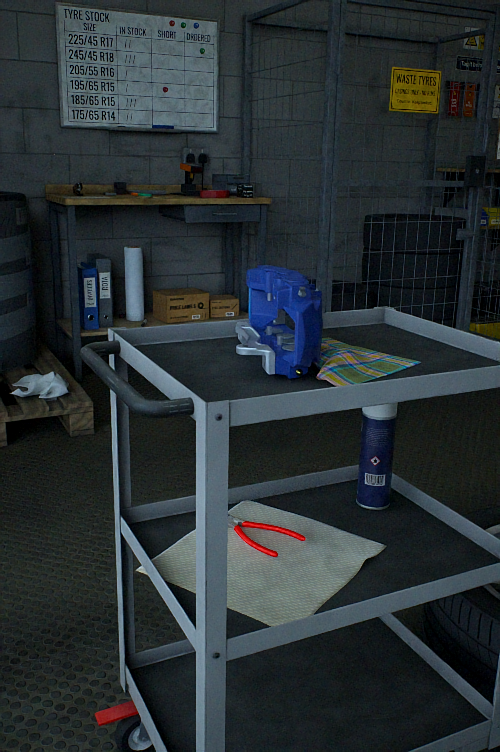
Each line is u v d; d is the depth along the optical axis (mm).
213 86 4113
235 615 1055
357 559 1204
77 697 1549
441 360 1176
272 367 1047
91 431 3034
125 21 3821
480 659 1478
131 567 1348
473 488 2595
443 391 1004
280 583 1137
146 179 4098
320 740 1236
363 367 1104
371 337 1323
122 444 1276
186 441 2978
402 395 974
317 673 1399
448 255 4316
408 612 1867
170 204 3682
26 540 2182
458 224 4307
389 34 4480
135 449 2885
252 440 3003
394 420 1349
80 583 1966
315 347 1033
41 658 1668
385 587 1132
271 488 1436
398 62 4597
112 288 4177
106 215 4054
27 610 1844
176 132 4066
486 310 4528
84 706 1524
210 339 1285
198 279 4392
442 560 1213
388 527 1320
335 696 1339
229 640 955
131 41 3860
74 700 1540
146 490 2529
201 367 1109
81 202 3488
